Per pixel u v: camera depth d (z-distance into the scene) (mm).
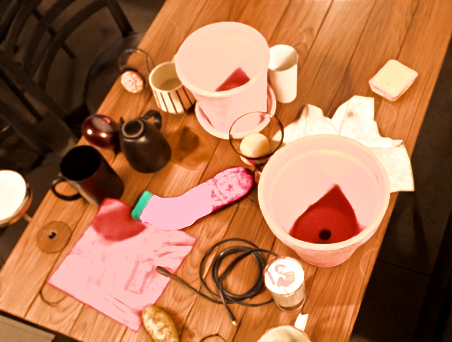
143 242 858
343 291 811
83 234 869
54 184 815
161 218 856
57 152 2193
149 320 774
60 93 2313
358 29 1010
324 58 987
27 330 1719
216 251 848
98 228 872
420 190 2044
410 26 1008
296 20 1027
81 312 819
